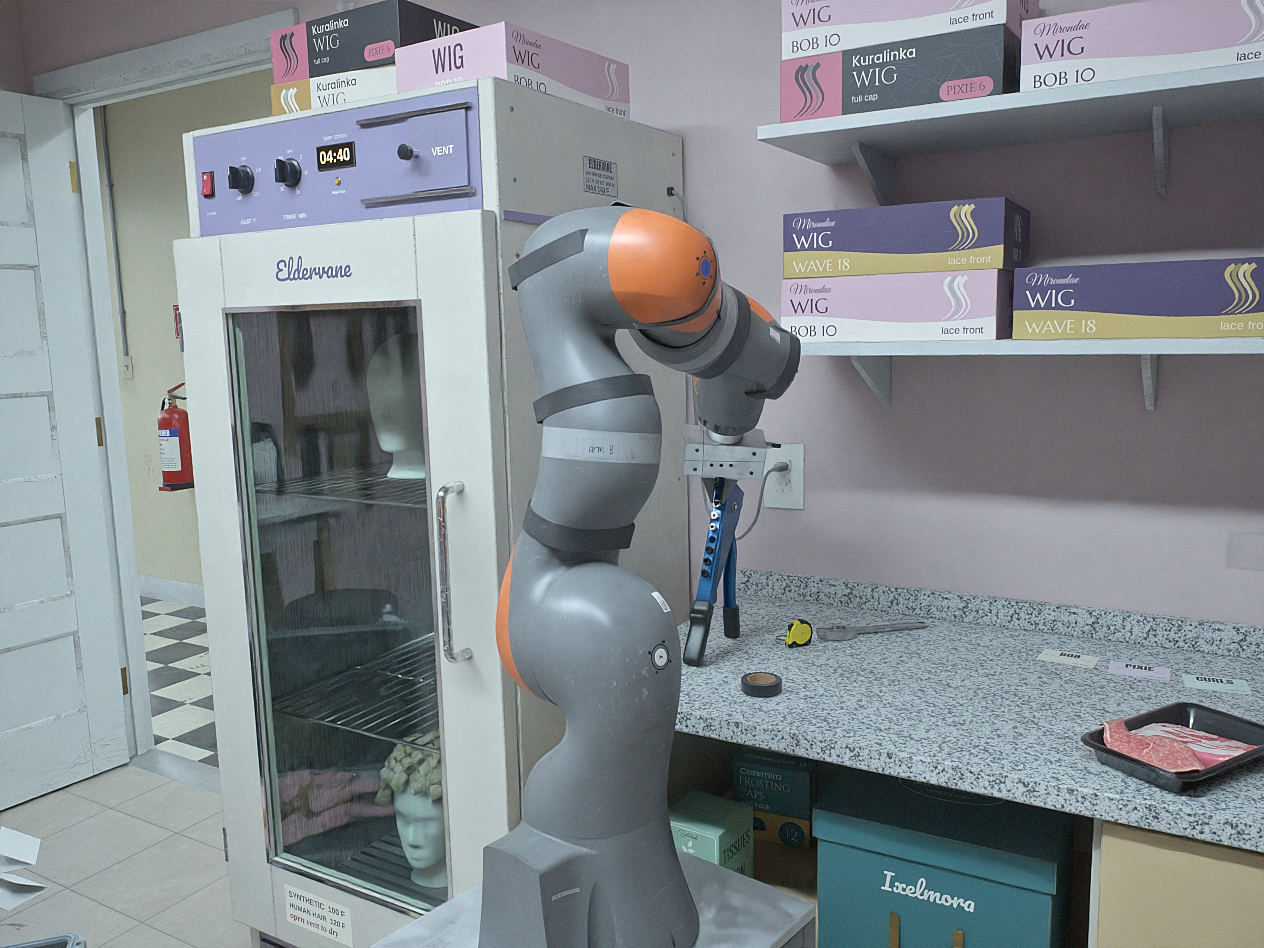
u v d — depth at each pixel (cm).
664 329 113.4
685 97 190.8
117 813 285.3
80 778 304.8
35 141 283.1
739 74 184.7
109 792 298.6
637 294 105.1
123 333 500.7
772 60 181.1
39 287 286.6
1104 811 111.9
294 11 237.3
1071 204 159.5
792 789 173.2
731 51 184.8
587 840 108.9
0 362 279.1
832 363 183.1
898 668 153.1
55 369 291.4
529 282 110.9
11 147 278.8
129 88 277.7
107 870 254.9
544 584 110.6
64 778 300.8
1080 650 159.4
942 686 145.2
